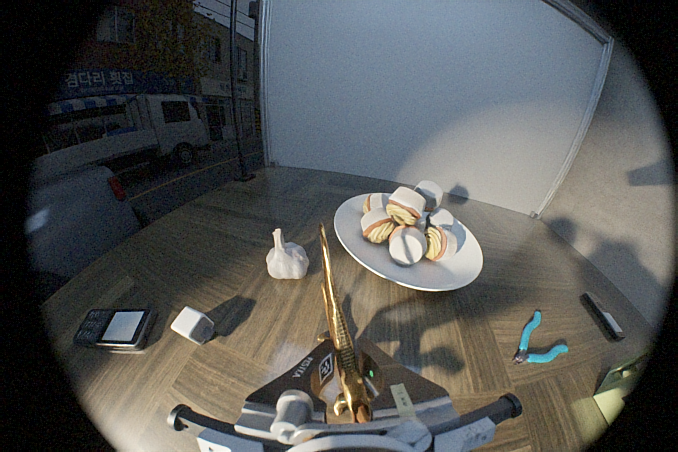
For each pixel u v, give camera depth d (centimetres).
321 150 61.9
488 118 43.6
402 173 61.8
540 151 43.4
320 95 50.1
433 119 48.7
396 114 50.2
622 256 21.4
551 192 48.2
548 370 9.8
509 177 52.6
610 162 26.3
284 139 61.2
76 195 29.7
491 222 44.0
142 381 6.2
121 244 17.6
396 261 24.8
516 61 30.3
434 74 40.4
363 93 48.0
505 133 44.5
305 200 41.0
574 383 7.3
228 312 15.0
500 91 37.5
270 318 15.7
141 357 7.7
